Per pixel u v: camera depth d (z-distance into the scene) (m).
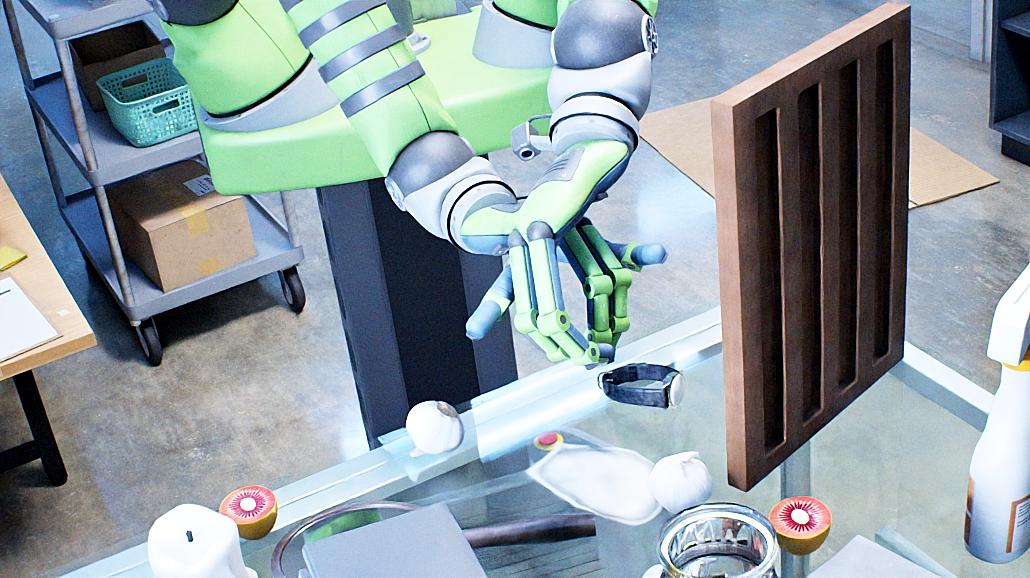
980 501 1.009
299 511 1.202
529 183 3.823
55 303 2.493
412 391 2.159
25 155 4.422
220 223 3.228
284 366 3.168
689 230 3.502
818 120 1.059
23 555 2.673
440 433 1.206
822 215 1.100
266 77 1.610
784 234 1.067
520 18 1.701
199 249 3.221
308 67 1.641
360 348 2.099
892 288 1.222
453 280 2.090
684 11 4.848
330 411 2.996
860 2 4.763
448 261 2.073
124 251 3.397
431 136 1.207
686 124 4.022
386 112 1.185
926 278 3.187
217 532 1.061
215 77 1.601
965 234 3.338
